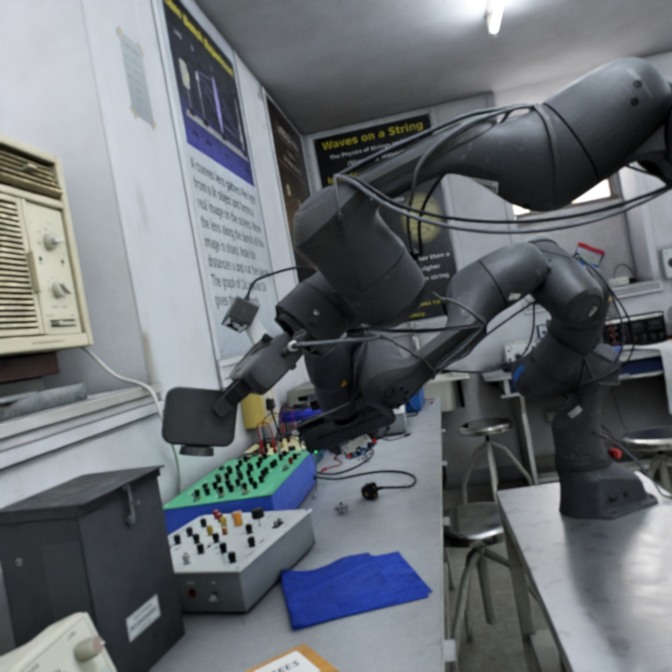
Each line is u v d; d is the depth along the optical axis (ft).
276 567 3.393
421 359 3.506
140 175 5.078
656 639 2.898
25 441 3.174
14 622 2.562
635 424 12.143
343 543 3.851
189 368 5.364
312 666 2.152
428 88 11.532
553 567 3.842
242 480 4.732
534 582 3.718
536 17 9.357
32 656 1.200
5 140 3.818
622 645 2.899
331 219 2.158
